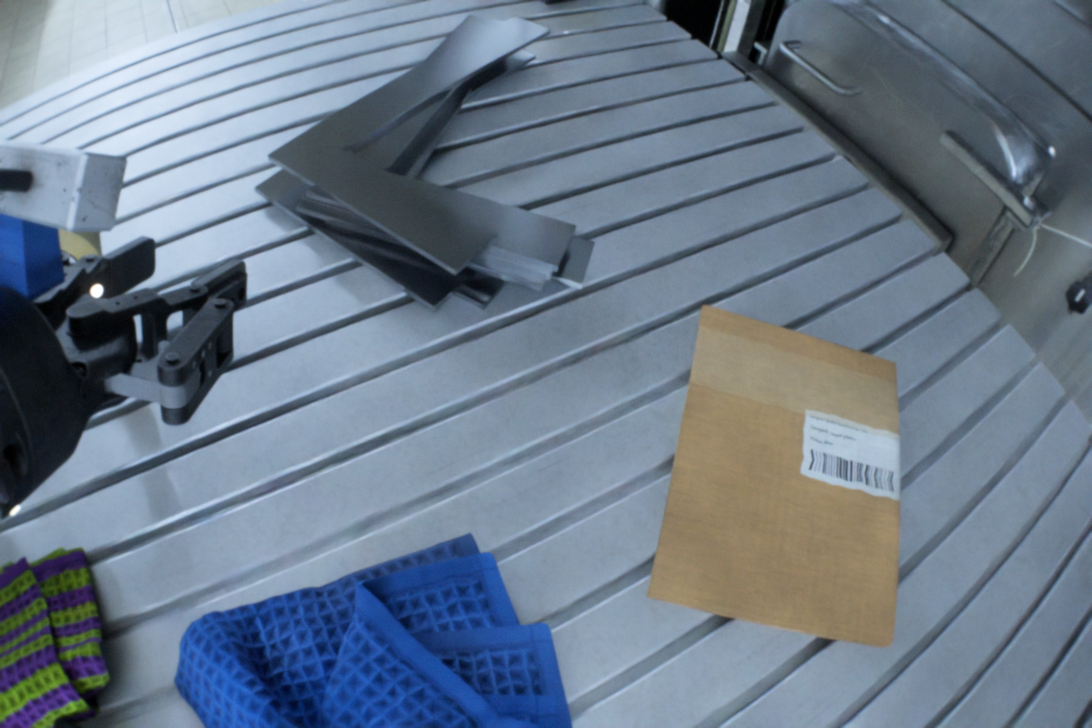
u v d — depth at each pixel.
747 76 0.914
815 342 0.478
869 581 0.372
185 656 0.291
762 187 0.583
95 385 0.224
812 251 0.543
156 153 0.541
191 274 0.469
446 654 0.318
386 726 0.272
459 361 0.442
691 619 0.356
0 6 2.689
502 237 0.469
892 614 0.359
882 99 0.769
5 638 0.269
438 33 0.689
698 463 0.411
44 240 0.205
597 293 0.488
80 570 0.319
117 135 0.555
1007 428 0.454
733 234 0.550
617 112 0.626
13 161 0.183
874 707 0.328
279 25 0.685
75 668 0.262
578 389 0.439
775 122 0.651
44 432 0.197
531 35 0.633
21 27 2.498
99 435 0.380
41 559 0.315
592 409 0.431
